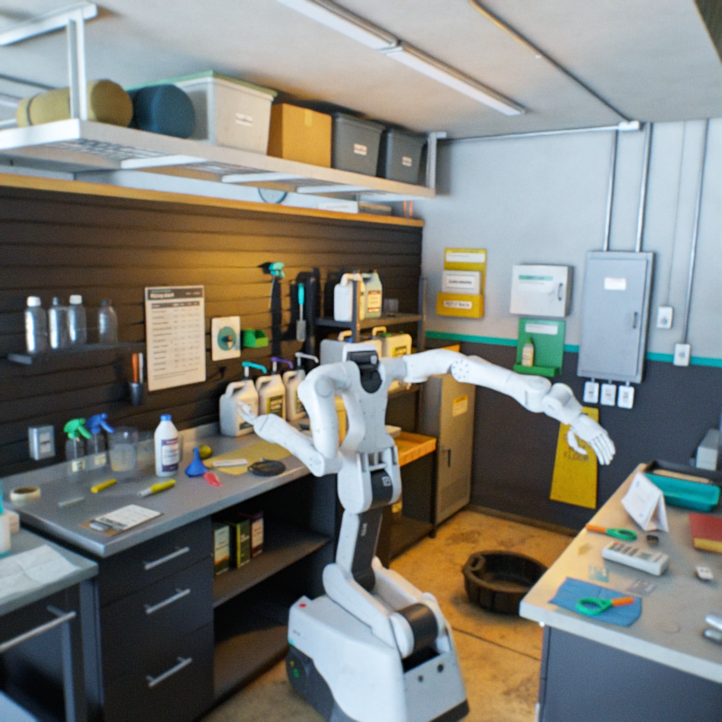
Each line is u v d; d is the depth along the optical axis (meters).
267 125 2.881
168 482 2.367
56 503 2.200
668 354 3.732
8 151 2.517
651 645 1.471
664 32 2.185
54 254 2.342
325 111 3.529
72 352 2.286
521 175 4.083
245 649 2.736
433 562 3.790
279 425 2.519
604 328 3.807
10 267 2.231
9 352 2.247
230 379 3.147
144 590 2.090
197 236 2.876
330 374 2.362
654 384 3.795
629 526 2.120
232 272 3.074
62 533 2.011
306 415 3.463
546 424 4.190
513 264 4.183
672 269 3.666
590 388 3.958
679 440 3.755
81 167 6.192
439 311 4.427
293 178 3.188
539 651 2.951
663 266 3.690
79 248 2.419
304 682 2.564
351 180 3.359
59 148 2.684
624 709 1.534
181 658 2.237
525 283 4.038
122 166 2.924
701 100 3.088
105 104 2.236
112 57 2.618
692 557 1.906
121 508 2.161
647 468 2.610
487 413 4.413
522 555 3.550
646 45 2.322
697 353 3.647
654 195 3.671
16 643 1.592
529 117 3.558
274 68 2.727
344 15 2.044
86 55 2.598
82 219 2.416
